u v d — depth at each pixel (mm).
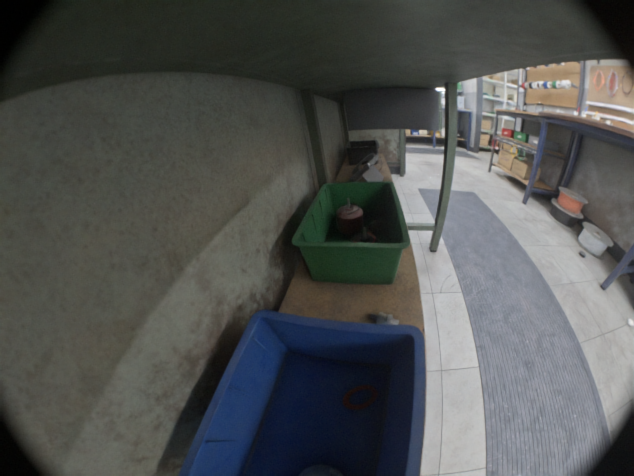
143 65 84
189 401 190
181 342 210
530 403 180
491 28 62
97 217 108
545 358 246
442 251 822
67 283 73
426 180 1564
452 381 367
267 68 245
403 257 526
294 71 300
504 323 428
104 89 77
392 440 144
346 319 407
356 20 113
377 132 1567
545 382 192
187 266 240
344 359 315
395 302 413
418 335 206
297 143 635
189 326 231
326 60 255
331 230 701
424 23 99
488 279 604
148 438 98
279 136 502
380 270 426
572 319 260
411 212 1157
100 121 88
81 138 74
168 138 184
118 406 85
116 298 127
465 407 286
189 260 244
